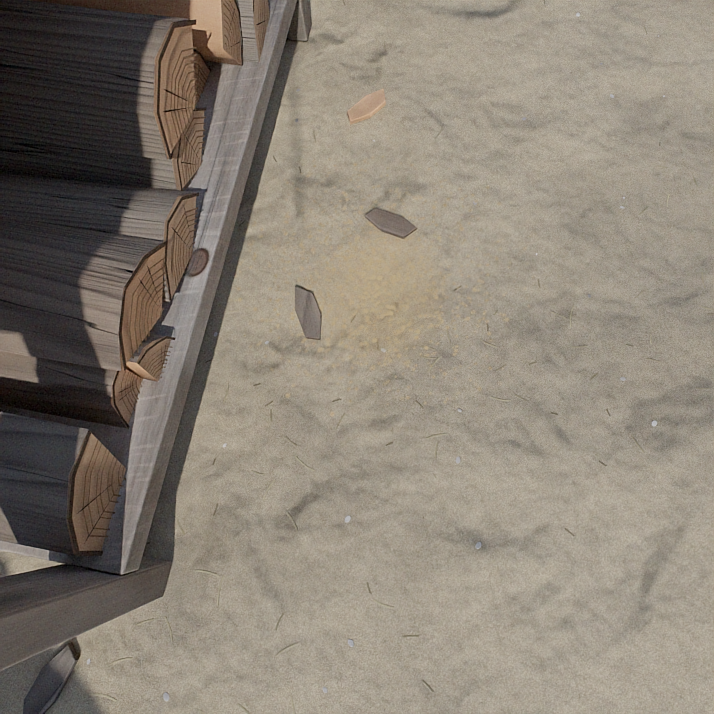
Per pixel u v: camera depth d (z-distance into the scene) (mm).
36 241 383
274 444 510
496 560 465
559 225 573
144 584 422
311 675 443
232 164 498
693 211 572
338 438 510
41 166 475
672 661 432
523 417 506
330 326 548
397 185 602
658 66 641
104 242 395
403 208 591
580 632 443
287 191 608
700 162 593
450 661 441
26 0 447
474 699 431
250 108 520
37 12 410
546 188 590
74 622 328
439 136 620
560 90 636
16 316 371
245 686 442
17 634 275
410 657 444
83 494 352
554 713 425
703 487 476
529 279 552
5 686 451
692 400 503
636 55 649
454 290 554
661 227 567
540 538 469
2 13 411
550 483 484
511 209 583
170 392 425
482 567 464
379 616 456
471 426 506
